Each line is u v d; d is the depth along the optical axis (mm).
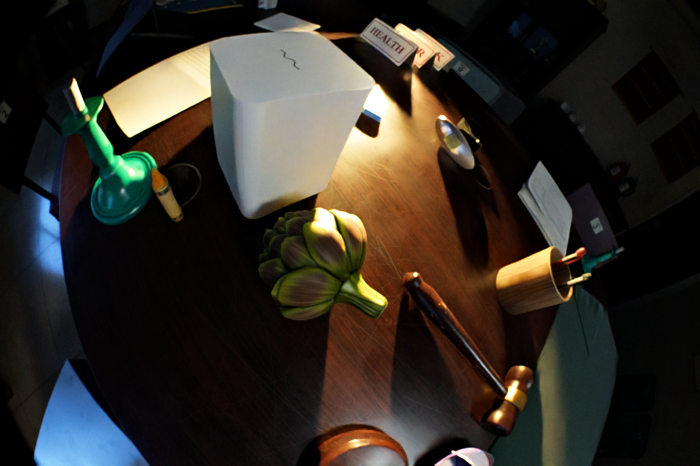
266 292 214
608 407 420
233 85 105
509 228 420
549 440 276
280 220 188
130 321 141
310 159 194
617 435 810
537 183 550
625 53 855
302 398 189
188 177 216
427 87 525
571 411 328
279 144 150
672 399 548
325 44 160
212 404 152
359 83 148
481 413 251
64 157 125
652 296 1541
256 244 227
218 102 135
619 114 1285
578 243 607
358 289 182
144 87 216
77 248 125
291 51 138
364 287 185
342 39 484
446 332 253
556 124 1641
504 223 418
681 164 859
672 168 977
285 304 171
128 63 210
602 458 778
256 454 147
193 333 170
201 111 250
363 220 289
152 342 147
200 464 117
